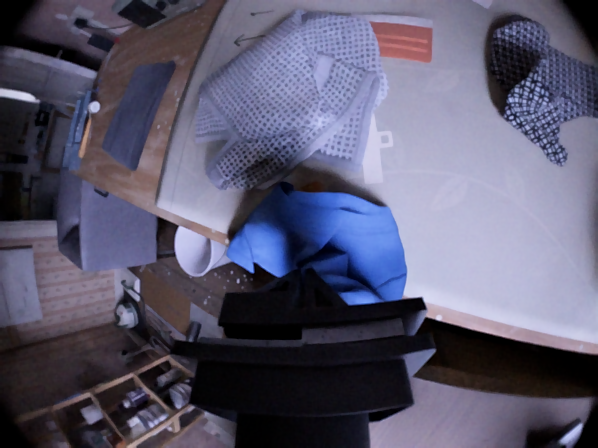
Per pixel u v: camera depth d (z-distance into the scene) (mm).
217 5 296
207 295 1354
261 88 220
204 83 257
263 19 257
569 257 130
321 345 82
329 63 202
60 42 421
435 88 184
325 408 62
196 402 64
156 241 1118
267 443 56
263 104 218
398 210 206
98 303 1579
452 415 177
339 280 160
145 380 1301
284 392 67
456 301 185
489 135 166
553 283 139
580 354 208
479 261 176
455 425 174
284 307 92
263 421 63
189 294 1420
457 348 286
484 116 166
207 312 1358
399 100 199
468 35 159
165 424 839
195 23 316
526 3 104
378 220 197
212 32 296
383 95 197
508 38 129
